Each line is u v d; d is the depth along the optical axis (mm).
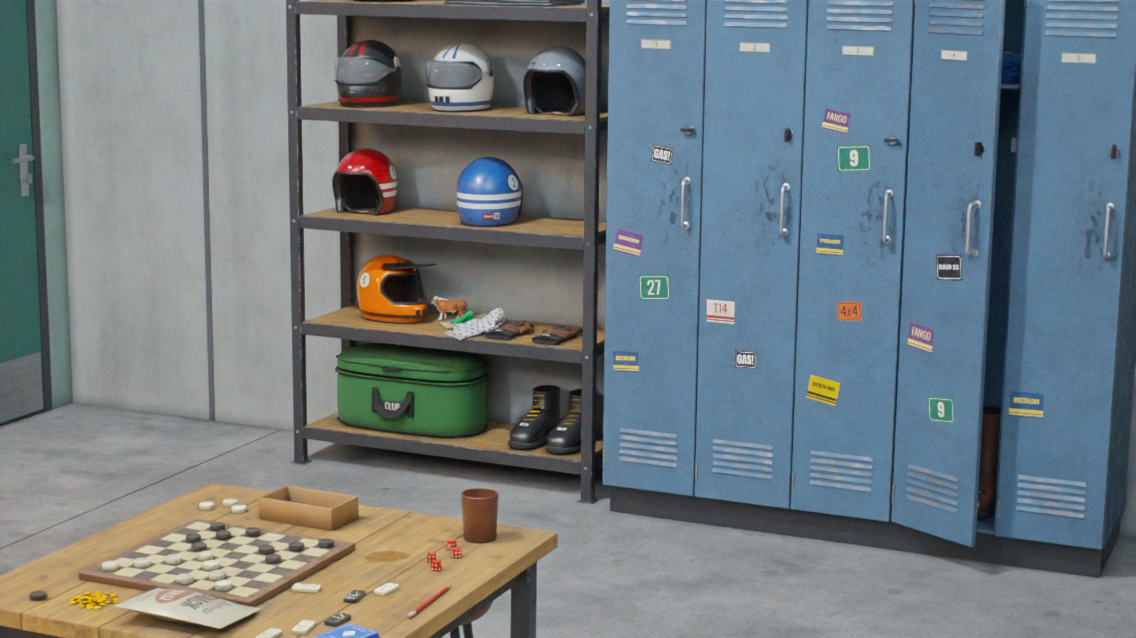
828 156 5660
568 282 6631
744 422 5922
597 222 6142
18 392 7295
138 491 6393
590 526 6060
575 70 6199
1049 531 5592
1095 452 5495
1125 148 5309
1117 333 5412
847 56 5583
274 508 3680
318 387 7129
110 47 7236
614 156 5939
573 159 6540
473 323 6457
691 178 5849
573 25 6451
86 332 7526
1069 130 5362
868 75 5568
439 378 6533
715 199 5829
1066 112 5357
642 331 6007
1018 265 5489
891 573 5632
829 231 5701
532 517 6149
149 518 3700
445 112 6326
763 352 5855
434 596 3254
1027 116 5403
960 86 5384
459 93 6311
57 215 7420
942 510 5622
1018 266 5490
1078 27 5298
